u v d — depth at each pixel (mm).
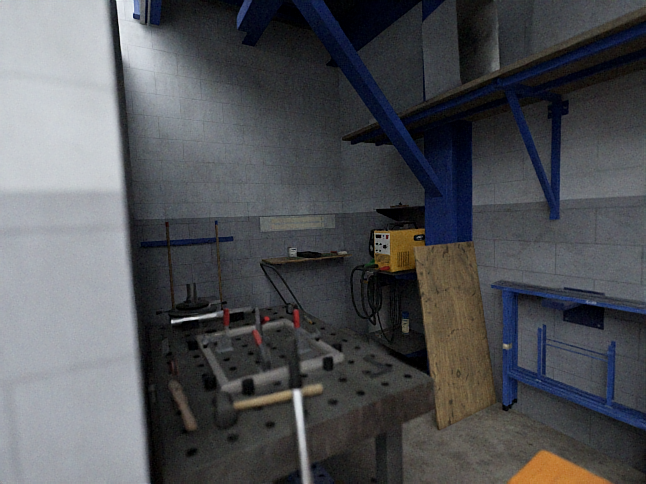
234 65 3380
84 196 469
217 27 3281
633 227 1707
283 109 3659
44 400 459
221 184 3378
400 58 3059
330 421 918
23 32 429
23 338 445
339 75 3952
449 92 1884
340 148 4040
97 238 479
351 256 4008
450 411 2203
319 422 901
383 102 2133
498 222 2343
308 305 3937
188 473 740
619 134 1729
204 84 3250
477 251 2506
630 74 1675
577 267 1939
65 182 458
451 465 1846
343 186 4050
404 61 3018
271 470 838
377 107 2157
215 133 3324
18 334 442
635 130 1673
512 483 966
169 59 3091
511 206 2254
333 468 1532
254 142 3521
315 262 3953
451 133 2352
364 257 3777
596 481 962
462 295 2379
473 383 2335
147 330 3118
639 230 1687
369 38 3337
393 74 3154
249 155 3502
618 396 1813
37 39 436
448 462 1869
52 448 466
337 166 4033
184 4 3128
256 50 3481
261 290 3643
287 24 3631
